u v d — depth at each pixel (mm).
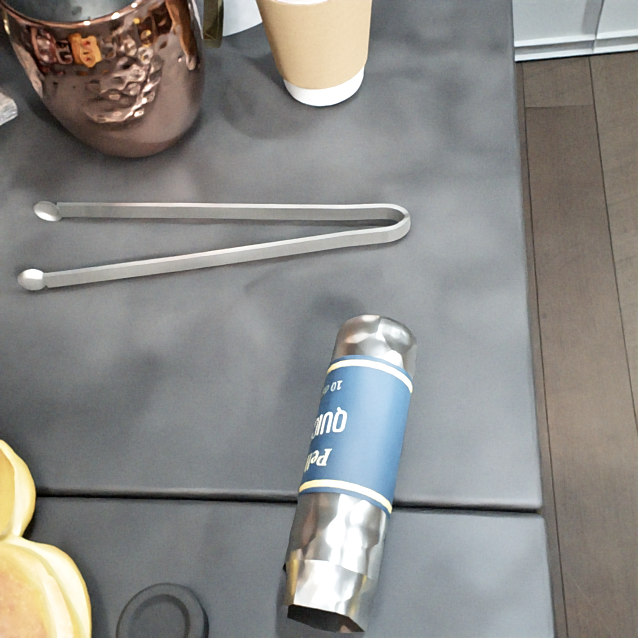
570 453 1317
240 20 524
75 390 405
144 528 365
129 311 426
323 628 333
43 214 462
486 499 356
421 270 420
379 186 452
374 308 412
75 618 321
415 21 517
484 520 351
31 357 418
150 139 458
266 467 373
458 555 344
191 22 433
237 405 391
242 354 406
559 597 1208
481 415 376
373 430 339
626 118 1664
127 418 394
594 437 1327
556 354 1410
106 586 353
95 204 451
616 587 1208
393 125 475
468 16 514
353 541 317
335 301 416
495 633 328
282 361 401
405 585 340
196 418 390
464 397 381
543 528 347
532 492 355
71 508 373
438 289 413
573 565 1229
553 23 1711
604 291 1464
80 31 398
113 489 376
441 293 412
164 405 395
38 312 432
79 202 469
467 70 491
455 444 370
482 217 434
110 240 452
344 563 312
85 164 484
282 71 473
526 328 397
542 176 1612
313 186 457
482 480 360
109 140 453
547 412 1357
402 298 413
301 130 480
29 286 434
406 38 510
